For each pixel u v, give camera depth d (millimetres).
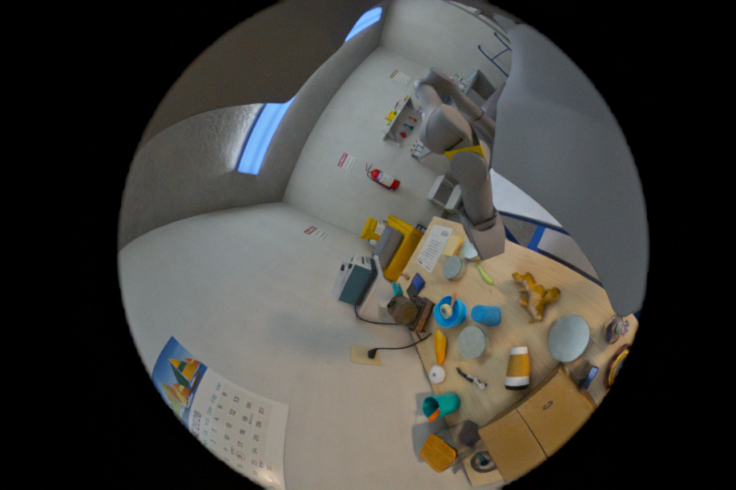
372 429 209
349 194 1838
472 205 248
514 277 307
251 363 222
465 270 528
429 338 539
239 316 310
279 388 213
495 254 277
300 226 1275
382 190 1889
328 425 183
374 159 1725
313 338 419
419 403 326
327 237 1379
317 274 774
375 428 213
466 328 382
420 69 1227
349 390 306
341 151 1619
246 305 360
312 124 1353
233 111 355
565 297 168
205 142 302
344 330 523
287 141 1125
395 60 1127
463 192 244
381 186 1868
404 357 517
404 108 1500
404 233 1125
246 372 192
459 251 599
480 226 275
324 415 206
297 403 203
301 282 644
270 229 913
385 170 1799
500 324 311
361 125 1527
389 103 1448
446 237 721
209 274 325
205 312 222
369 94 1358
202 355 128
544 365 141
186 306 172
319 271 810
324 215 1877
